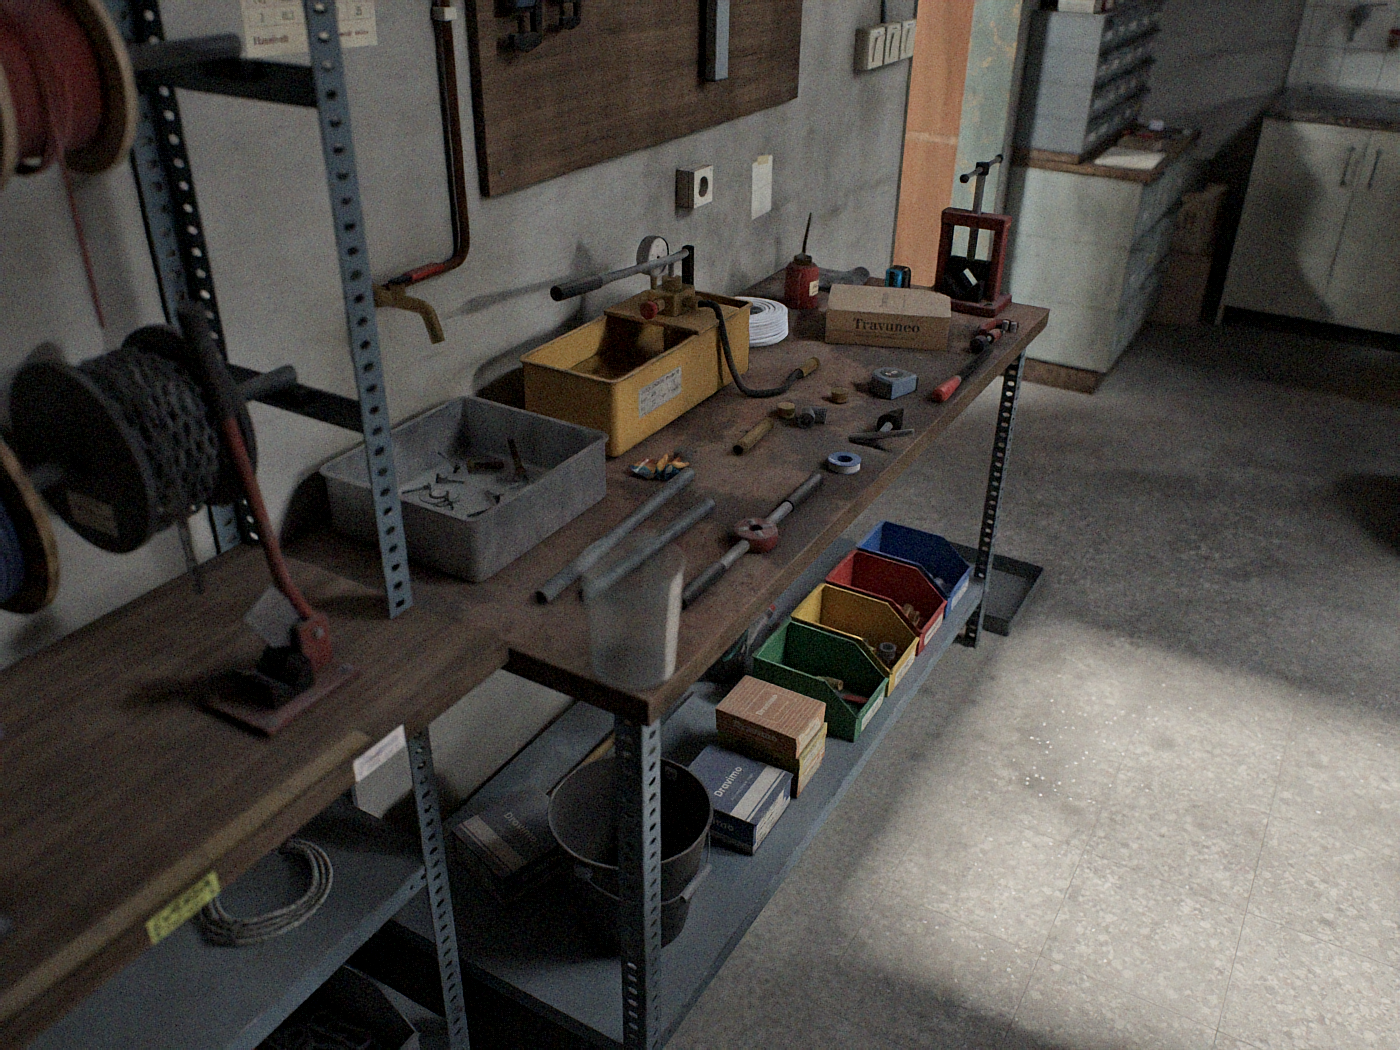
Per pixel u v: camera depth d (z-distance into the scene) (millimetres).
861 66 2786
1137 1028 1970
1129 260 4068
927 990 2030
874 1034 1953
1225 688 2789
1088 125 3949
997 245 2437
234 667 1238
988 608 3073
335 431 1651
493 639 1363
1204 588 3174
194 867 1048
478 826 2003
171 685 1280
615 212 2103
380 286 1614
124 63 987
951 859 2298
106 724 1221
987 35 3845
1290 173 4612
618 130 2016
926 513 3520
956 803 2435
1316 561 3306
